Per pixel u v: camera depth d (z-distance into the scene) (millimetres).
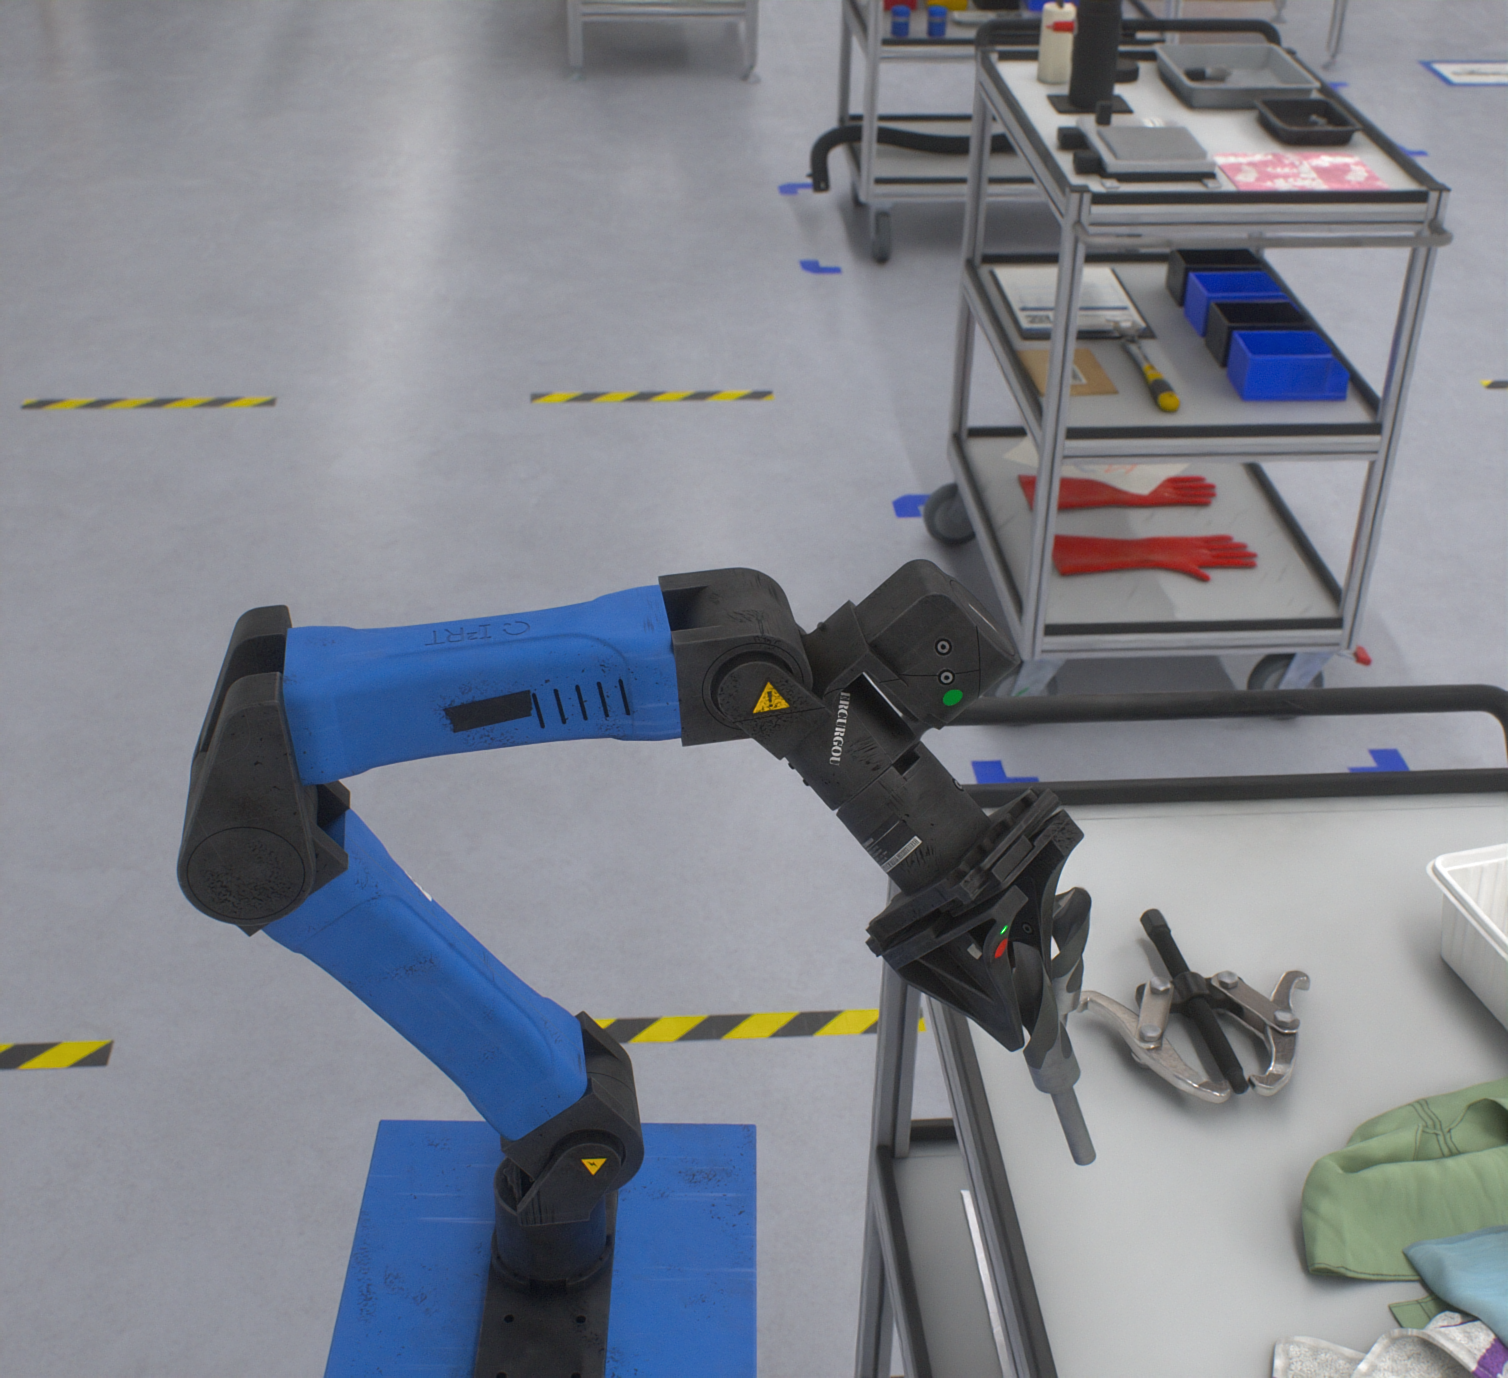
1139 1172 1308
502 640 960
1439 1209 1258
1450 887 1443
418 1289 1179
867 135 5074
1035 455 3838
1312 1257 1231
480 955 1071
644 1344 1150
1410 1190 1255
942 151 5339
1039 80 3422
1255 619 3301
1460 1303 1188
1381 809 1657
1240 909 1541
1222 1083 1348
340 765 958
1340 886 1568
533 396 4494
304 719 939
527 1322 1148
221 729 922
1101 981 1466
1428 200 2939
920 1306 1675
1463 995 1463
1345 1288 1231
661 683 959
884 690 1003
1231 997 1416
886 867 1021
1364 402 3238
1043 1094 1366
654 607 978
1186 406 3207
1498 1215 1263
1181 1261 1246
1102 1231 1265
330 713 942
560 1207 1118
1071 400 3216
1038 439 3131
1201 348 3408
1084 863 1585
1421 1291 1231
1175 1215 1278
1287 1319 1210
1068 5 3373
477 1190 1245
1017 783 1642
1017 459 3821
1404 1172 1257
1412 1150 1283
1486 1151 1282
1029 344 3404
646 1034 2752
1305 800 1664
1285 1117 1354
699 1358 1142
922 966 1058
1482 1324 1165
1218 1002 1420
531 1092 1084
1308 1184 1260
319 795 1022
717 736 979
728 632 955
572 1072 1088
